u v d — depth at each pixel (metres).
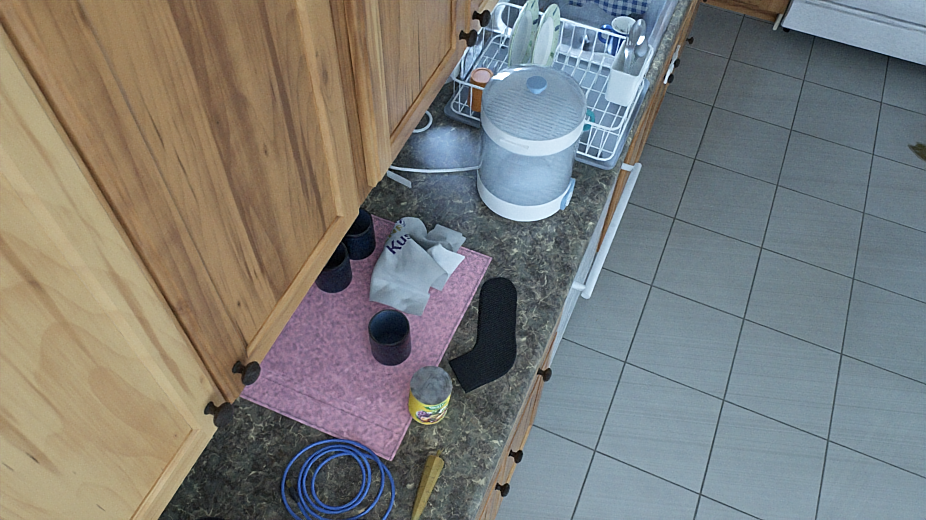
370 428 1.403
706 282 2.707
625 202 1.991
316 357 1.484
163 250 0.709
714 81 3.320
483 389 1.458
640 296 2.666
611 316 2.615
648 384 2.471
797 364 2.528
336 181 1.033
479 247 1.652
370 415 1.417
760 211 2.903
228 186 0.791
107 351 0.695
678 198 2.930
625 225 2.847
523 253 1.646
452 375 1.473
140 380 0.762
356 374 1.465
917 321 2.636
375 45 0.996
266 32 0.758
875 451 2.359
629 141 1.855
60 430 0.671
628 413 2.410
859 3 3.202
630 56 1.857
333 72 0.909
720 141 3.111
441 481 1.353
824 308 2.657
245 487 1.338
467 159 1.800
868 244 2.824
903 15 3.166
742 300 2.667
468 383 1.457
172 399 0.829
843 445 2.369
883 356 2.553
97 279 0.635
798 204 2.928
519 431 1.875
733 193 2.951
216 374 0.908
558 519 2.214
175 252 0.729
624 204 1.987
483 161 1.715
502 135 1.481
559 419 2.392
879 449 2.363
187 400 0.852
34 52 0.503
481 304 1.560
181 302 0.776
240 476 1.349
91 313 0.655
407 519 1.313
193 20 0.647
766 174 3.013
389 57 1.073
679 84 3.303
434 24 1.196
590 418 2.397
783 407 2.437
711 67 3.372
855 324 2.623
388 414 1.419
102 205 0.615
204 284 0.799
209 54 0.684
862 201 2.944
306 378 1.458
